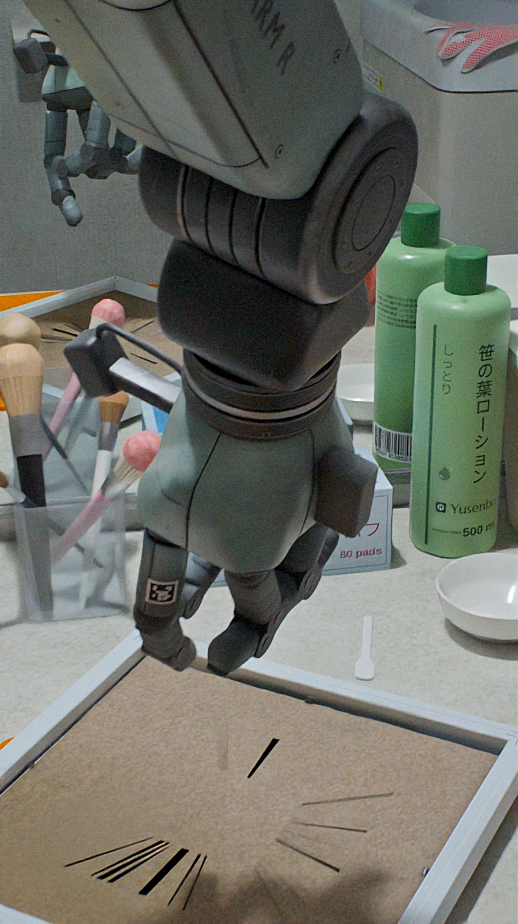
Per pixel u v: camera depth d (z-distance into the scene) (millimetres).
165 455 588
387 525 1013
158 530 591
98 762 806
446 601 930
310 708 850
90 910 702
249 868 727
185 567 621
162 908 703
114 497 937
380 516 1009
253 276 518
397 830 752
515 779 780
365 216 490
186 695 863
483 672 911
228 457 564
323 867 728
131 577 1021
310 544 641
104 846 743
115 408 987
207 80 385
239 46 386
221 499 565
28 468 969
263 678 869
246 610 623
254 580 593
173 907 703
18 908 703
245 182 437
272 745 818
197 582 653
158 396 609
